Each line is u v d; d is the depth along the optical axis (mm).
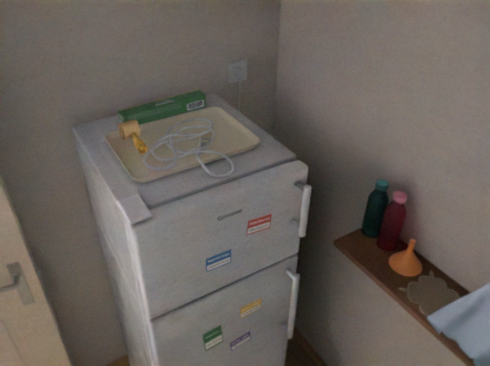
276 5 1687
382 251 1452
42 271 1743
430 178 1320
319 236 1950
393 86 1338
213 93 1685
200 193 1170
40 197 1576
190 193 1176
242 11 1623
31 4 1255
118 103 1550
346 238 1503
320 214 1891
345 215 1739
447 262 1360
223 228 1222
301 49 1669
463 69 1125
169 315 1295
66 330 1975
